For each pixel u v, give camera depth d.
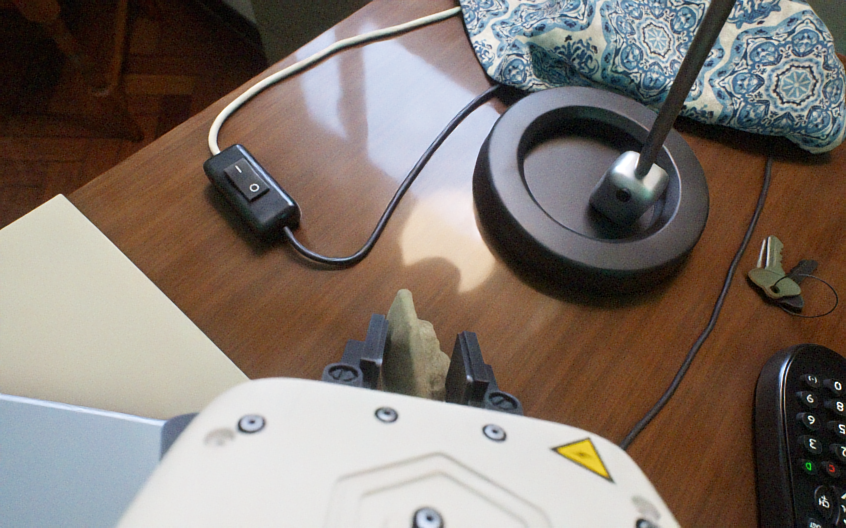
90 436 0.195
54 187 1.076
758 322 0.271
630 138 0.302
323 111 0.309
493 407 0.131
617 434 0.235
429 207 0.284
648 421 0.236
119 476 0.190
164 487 0.067
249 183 0.254
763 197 0.308
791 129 0.312
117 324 0.233
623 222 0.275
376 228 0.269
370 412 0.092
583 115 0.301
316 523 0.065
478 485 0.078
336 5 0.753
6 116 1.147
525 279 0.268
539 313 0.260
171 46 1.300
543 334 0.255
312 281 0.256
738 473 0.233
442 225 0.279
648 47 0.312
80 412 0.199
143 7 1.287
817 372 0.237
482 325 0.254
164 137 0.288
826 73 0.305
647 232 0.265
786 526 0.206
